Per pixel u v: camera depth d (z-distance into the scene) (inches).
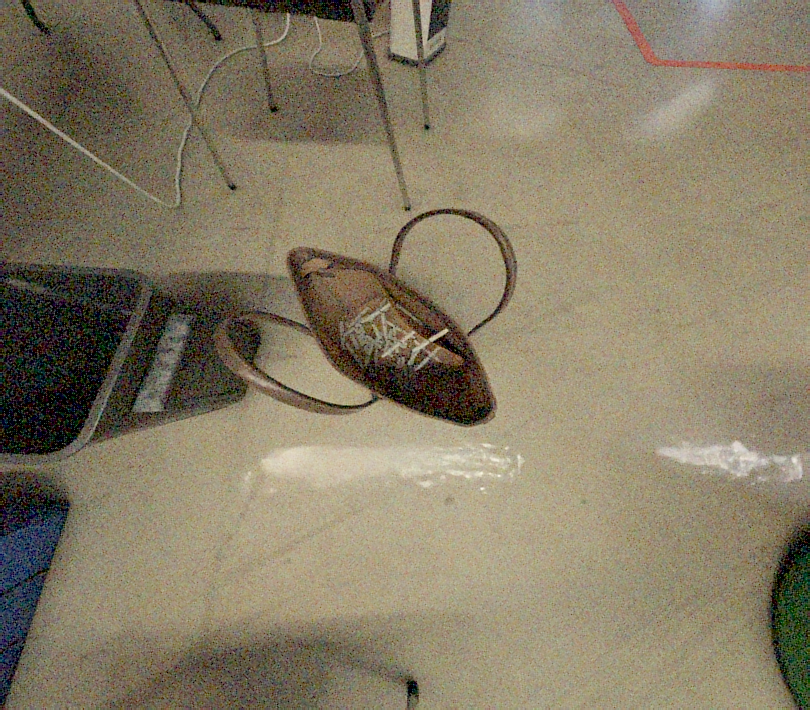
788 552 19.90
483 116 33.76
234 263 25.93
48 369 14.52
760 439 22.41
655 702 17.04
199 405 16.17
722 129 34.55
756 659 17.88
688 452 21.89
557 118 34.12
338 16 13.89
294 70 35.30
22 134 30.17
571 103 35.13
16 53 34.45
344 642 17.43
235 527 19.20
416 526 19.60
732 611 18.66
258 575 18.38
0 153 29.20
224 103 32.88
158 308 11.95
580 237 28.34
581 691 17.08
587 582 18.89
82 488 19.63
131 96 32.70
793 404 23.45
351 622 17.76
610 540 19.75
